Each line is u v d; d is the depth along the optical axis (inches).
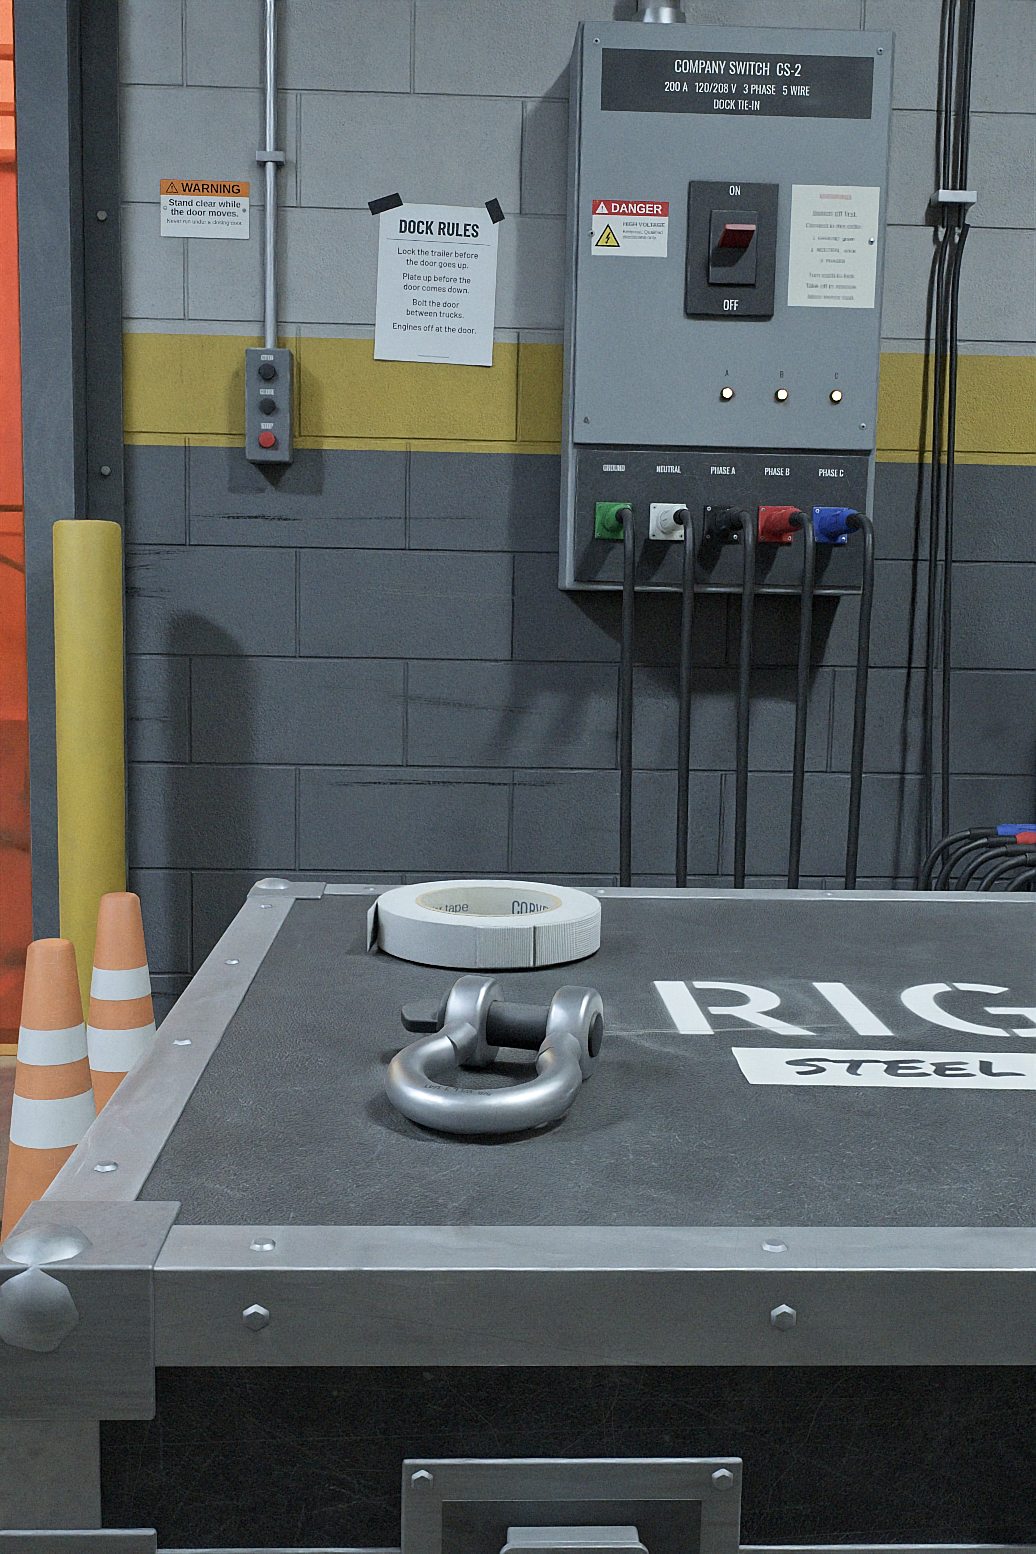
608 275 98.92
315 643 108.93
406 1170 19.67
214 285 105.60
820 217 98.97
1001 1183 19.62
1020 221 107.20
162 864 110.47
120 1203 18.17
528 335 106.85
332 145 104.76
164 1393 16.78
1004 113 106.25
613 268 98.87
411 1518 16.95
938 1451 17.23
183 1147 20.33
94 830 99.98
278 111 104.35
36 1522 16.86
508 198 105.65
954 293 106.24
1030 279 107.72
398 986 28.95
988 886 95.66
